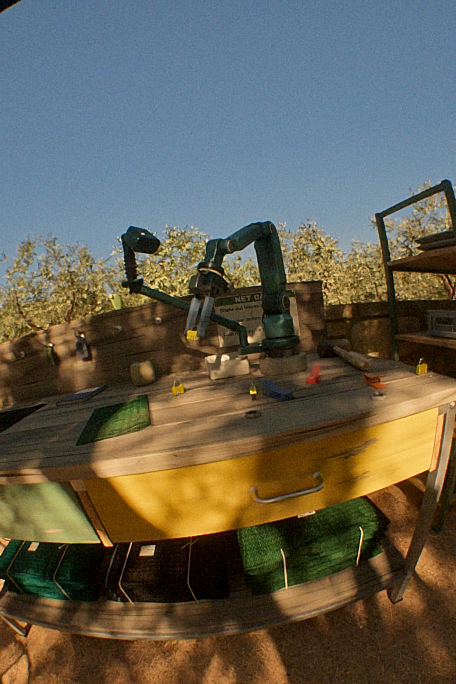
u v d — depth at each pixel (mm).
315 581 704
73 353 1006
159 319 1028
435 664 369
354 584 654
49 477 378
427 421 482
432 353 1342
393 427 470
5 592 574
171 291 9204
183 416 547
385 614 654
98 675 471
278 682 489
